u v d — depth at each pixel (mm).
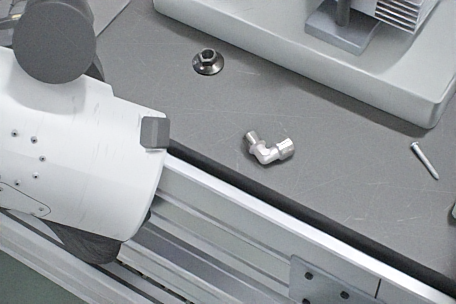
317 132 676
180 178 684
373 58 718
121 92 710
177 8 741
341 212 629
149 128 341
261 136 675
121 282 1100
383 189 640
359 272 628
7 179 331
